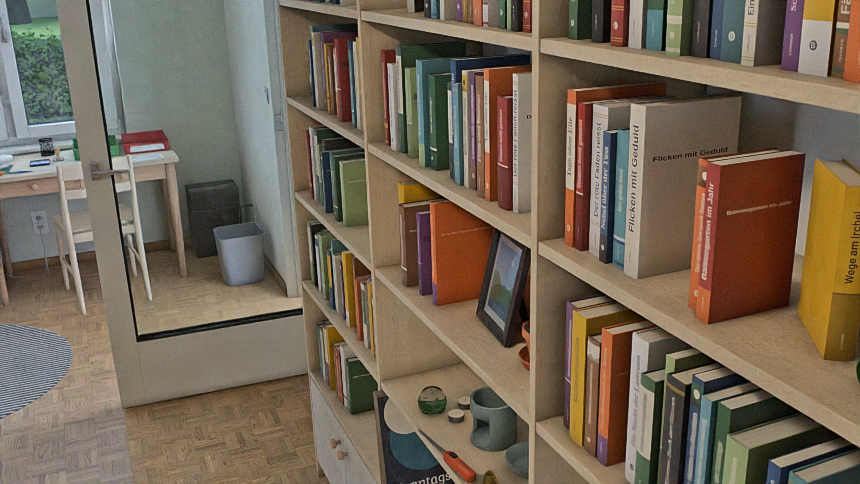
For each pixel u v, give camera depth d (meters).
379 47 1.935
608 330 1.212
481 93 1.460
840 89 0.733
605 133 1.140
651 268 1.135
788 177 0.973
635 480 1.186
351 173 2.364
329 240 2.657
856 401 0.813
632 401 1.185
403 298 1.919
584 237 1.235
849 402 0.812
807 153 1.164
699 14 0.937
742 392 1.029
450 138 1.637
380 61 1.945
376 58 1.940
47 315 4.644
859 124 1.076
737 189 0.948
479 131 1.488
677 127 1.085
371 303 2.264
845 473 0.920
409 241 1.931
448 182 1.631
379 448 2.215
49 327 4.489
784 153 0.978
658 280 1.125
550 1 1.183
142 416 3.585
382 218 2.060
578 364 1.281
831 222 0.883
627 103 1.181
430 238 1.878
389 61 1.898
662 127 1.076
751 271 0.993
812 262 0.952
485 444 1.879
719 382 1.035
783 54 0.842
